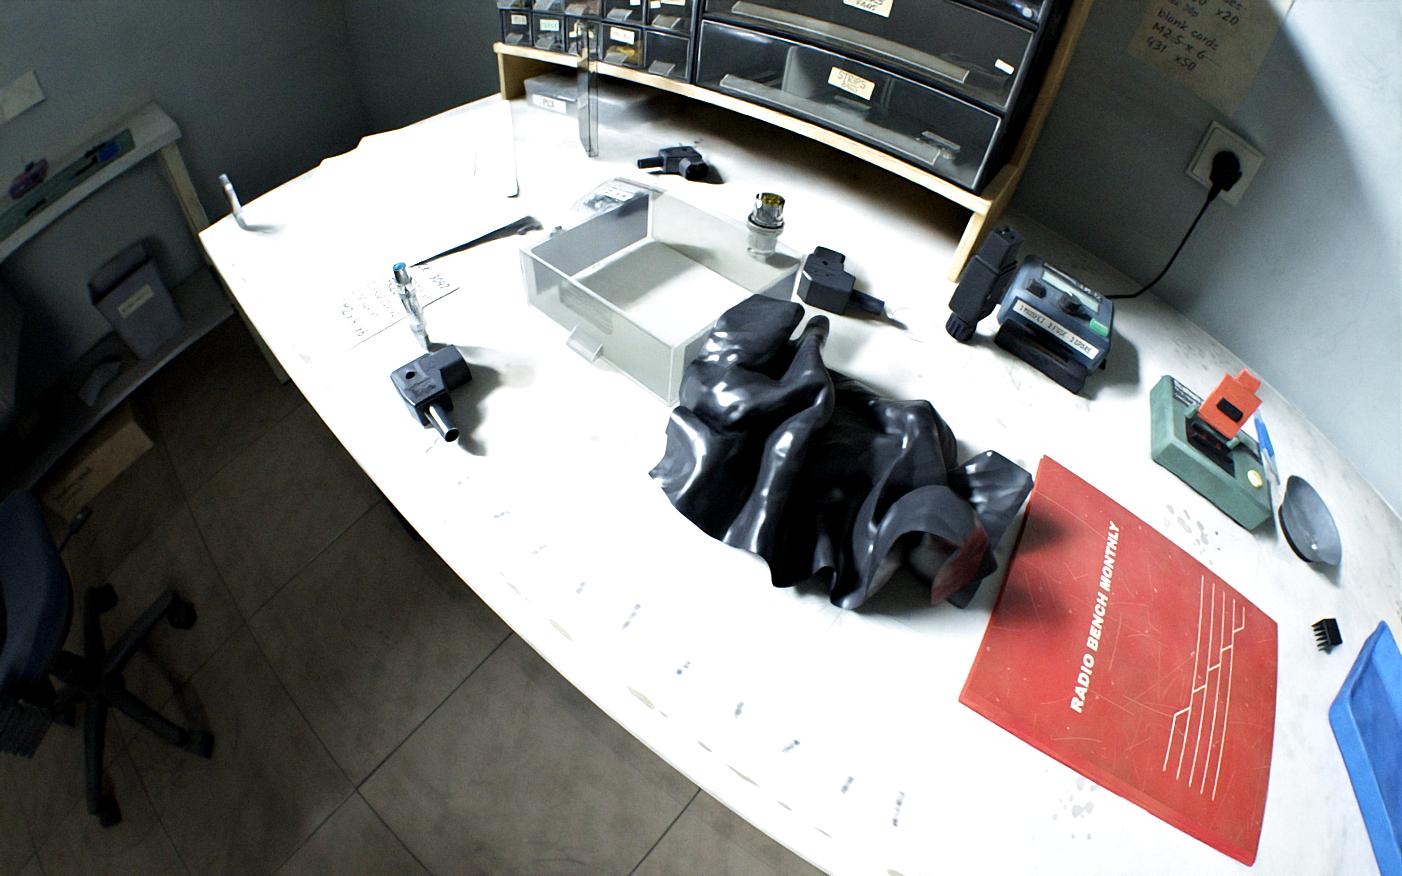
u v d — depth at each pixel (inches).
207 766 26.62
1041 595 10.90
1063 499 12.64
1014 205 24.78
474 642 36.90
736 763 8.74
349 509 41.92
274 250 16.69
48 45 19.36
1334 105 10.19
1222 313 19.88
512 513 11.32
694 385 11.89
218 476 41.68
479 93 44.45
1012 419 14.61
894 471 10.70
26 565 16.60
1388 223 10.67
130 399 40.36
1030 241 22.15
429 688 34.30
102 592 30.11
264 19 39.68
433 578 39.42
